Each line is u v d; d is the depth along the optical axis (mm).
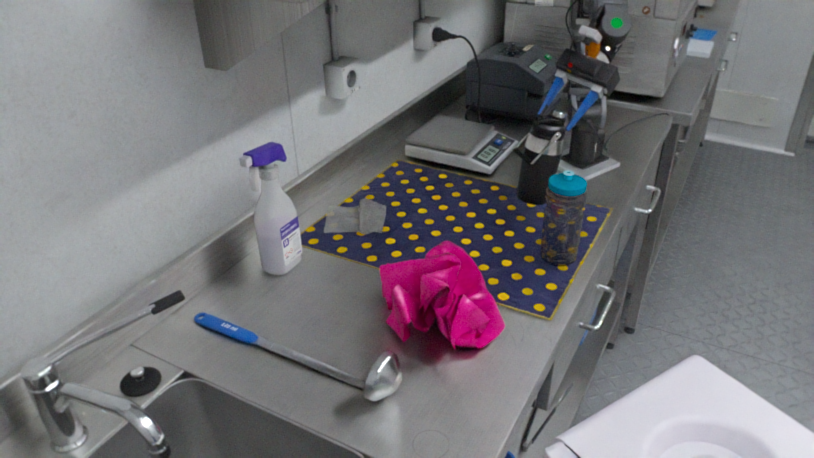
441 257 1104
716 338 2378
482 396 959
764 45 3536
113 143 986
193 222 1184
